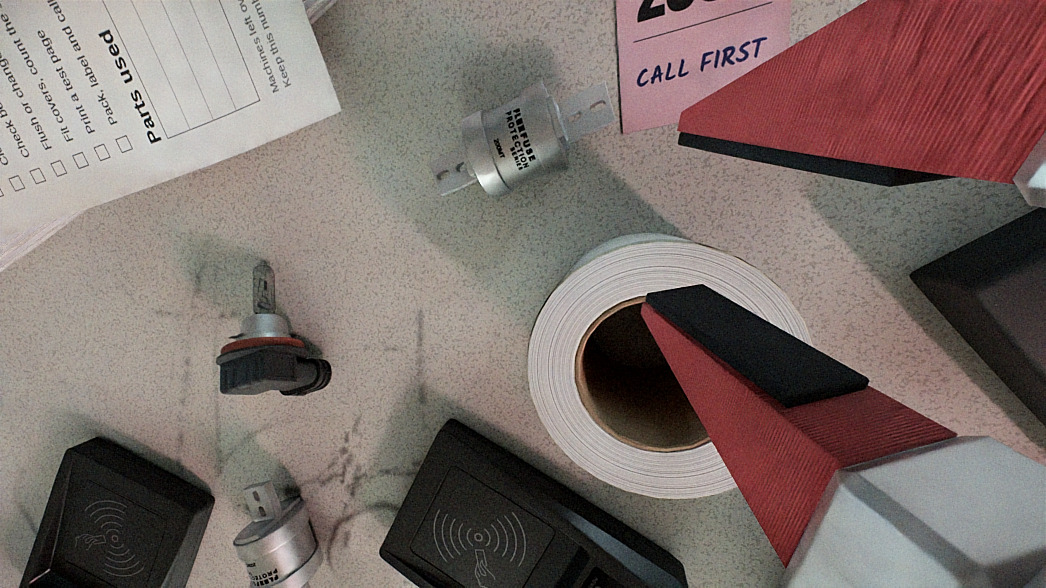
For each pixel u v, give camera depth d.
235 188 0.196
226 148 0.182
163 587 0.230
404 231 0.181
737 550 0.175
